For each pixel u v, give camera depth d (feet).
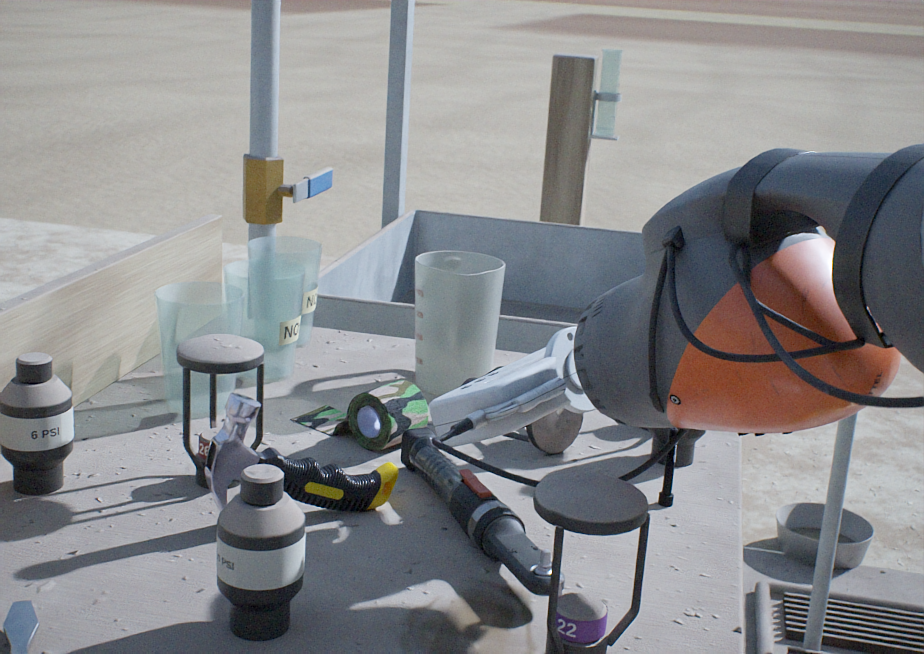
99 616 2.517
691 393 2.408
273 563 2.390
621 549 2.952
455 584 2.736
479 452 3.495
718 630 2.608
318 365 4.163
